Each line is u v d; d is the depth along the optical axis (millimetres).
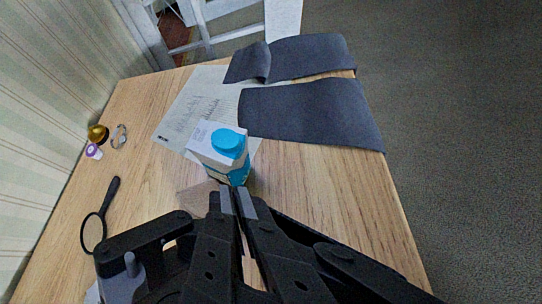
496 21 605
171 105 461
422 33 705
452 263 430
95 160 530
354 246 177
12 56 459
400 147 578
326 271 55
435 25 695
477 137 504
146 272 73
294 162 242
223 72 415
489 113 514
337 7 990
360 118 222
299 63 310
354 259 53
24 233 469
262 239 66
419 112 595
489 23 612
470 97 550
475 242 428
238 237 82
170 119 434
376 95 685
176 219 85
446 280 423
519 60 534
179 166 346
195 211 269
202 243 63
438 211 478
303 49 320
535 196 416
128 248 72
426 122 575
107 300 60
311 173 226
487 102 526
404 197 522
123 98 641
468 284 407
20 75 473
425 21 721
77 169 562
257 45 375
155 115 478
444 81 600
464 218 452
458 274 419
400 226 168
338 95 246
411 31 730
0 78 437
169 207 313
